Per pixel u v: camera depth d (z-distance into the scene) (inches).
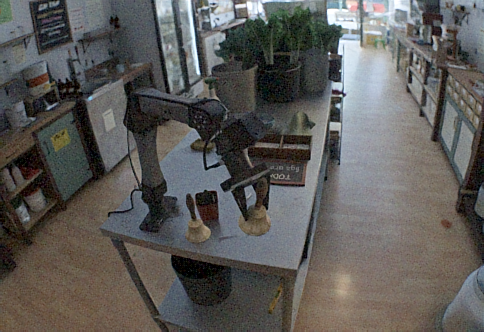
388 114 149.84
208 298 53.19
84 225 95.26
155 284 73.30
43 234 91.54
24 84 97.53
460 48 120.83
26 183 86.67
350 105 163.51
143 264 79.54
